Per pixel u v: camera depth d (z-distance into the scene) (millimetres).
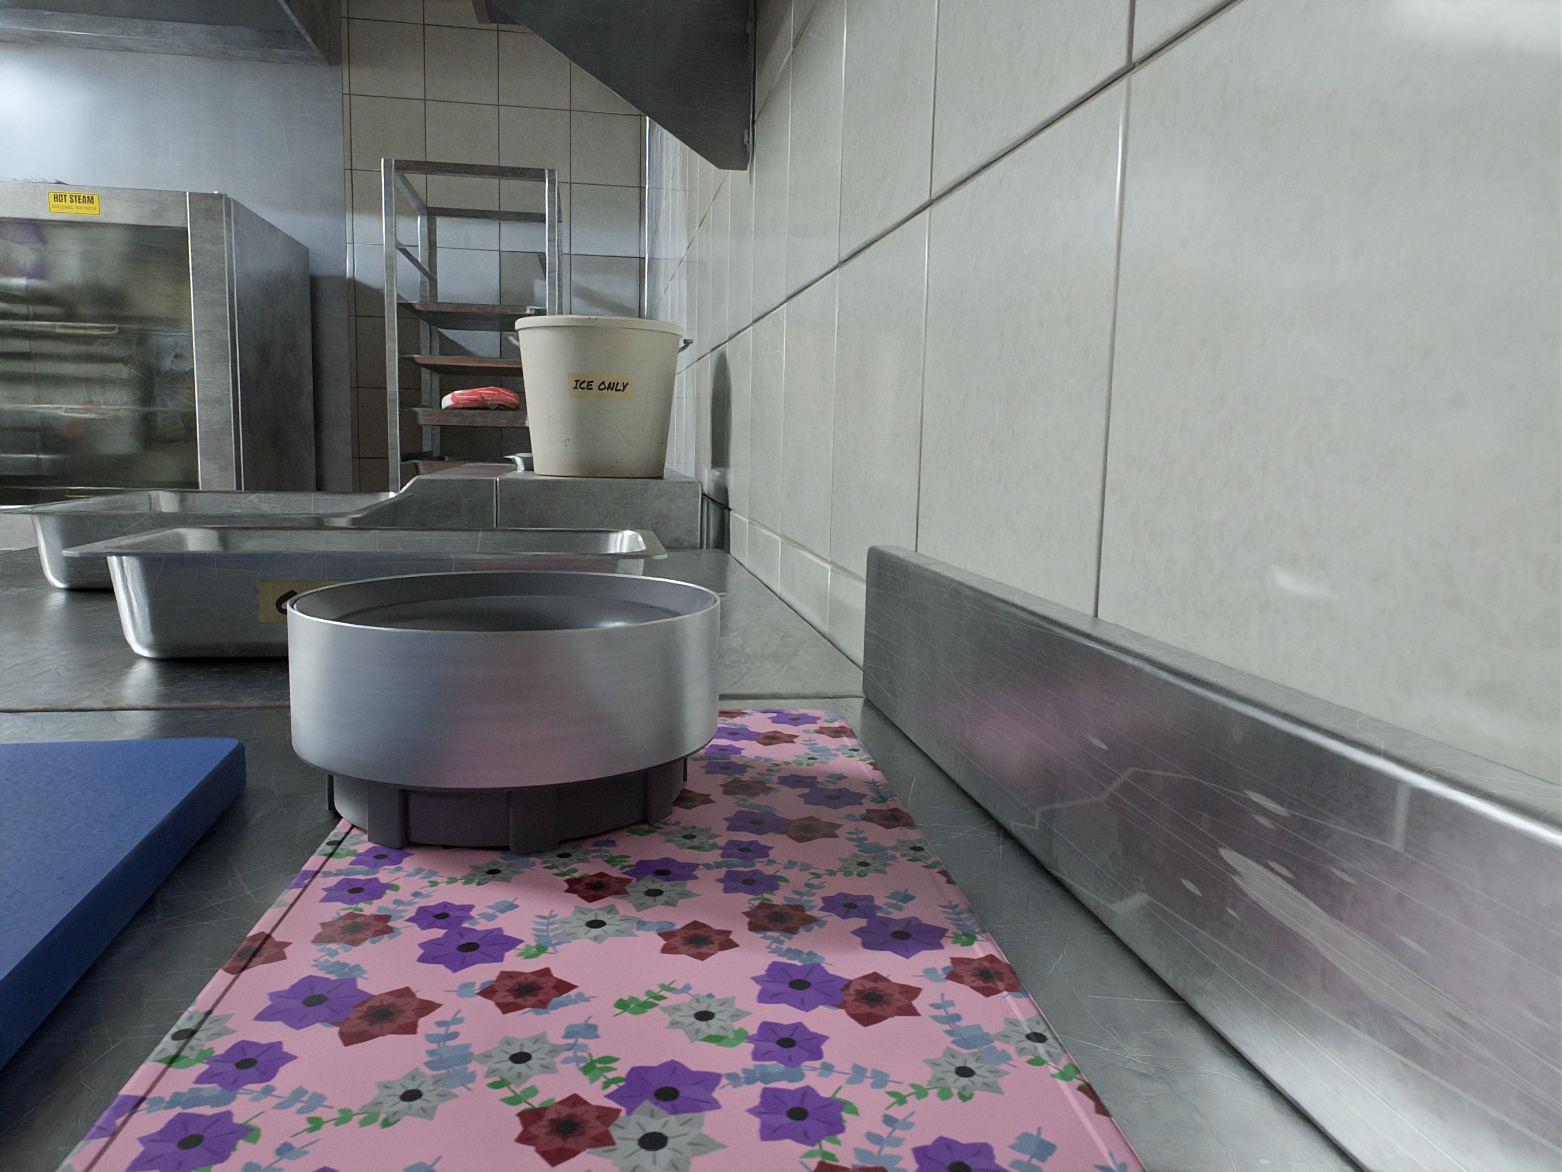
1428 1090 186
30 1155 200
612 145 3204
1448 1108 181
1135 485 335
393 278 2550
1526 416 195
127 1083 221
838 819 384
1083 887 316
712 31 1123
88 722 490
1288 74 262
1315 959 215
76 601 818
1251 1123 219
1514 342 198
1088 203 368
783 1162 201
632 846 354
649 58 1116
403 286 3159
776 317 981
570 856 344
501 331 3096
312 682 344
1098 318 360
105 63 2959
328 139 3075
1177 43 313
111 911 280
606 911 305
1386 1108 196
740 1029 246
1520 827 168
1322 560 250
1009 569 436
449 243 3164
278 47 2914
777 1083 226
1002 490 443
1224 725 246
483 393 2599
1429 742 205
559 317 1286
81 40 2884
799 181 873
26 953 239
